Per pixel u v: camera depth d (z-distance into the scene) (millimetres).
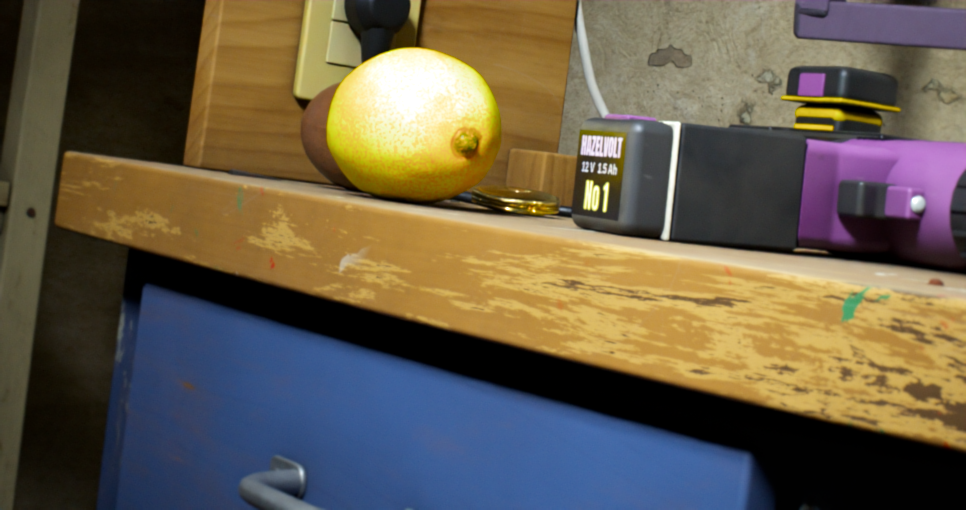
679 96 1461
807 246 766
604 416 615
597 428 616
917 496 534
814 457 560
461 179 807
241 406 806
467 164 802
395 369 716
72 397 1827
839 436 553
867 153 782
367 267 711
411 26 1055
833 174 773
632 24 1521
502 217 800
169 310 873
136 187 882
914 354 491
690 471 577
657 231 730
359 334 959
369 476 718
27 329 1422
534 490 637
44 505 1806
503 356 692
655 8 1502
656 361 573
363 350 737
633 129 730
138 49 1876
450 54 1080
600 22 1555
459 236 666
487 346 701
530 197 915
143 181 877
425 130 794
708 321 557
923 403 486
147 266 933
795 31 1062
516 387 661
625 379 635
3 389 1409
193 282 895
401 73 808
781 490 577
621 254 595
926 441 483
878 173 782
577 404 632
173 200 849
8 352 1412
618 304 592
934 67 1256
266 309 952
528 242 634
